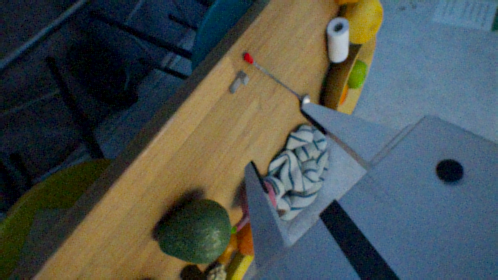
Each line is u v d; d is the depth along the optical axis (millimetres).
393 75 748
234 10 574
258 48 300
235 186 393
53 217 407
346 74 506
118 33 933
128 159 215
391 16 886
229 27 583
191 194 300
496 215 52
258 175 157
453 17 803
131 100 753
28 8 707
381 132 110
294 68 408
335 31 468
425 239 58
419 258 56
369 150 109
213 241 258
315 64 482
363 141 114
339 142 130
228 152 335
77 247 197
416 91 697
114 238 225
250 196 148
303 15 364
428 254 56
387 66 772
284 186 500
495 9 773
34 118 817
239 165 377
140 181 225
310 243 77
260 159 435
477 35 741
